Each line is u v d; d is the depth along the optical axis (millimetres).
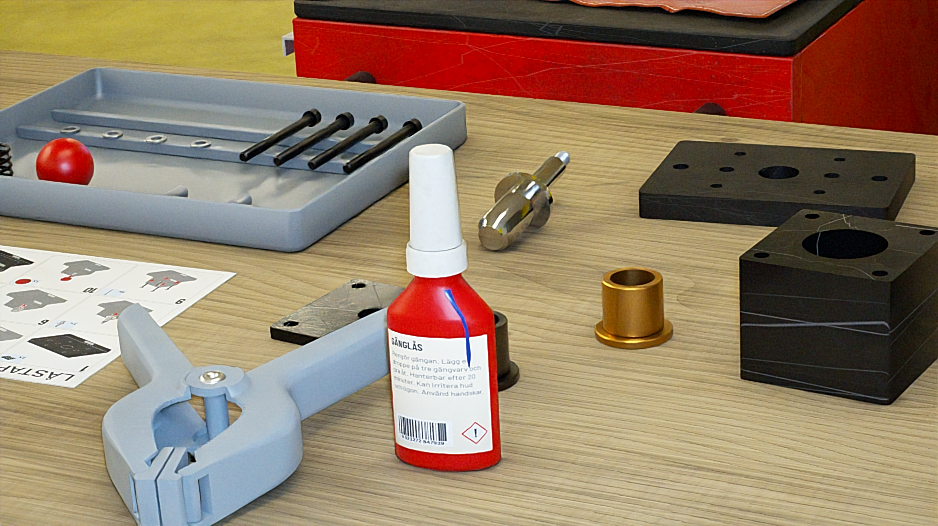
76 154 1303
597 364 1067
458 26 1847
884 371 1005
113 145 1387
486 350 952
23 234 1269
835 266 1010
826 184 1237
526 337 1100
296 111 1426
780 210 1218
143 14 5251
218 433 988
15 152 1392
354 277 1184
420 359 954
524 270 1181
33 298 1177
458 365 951
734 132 1373
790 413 1008
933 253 1030
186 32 5089
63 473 988
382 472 973
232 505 936
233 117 1436
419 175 930
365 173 1270
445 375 953
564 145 1366
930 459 960
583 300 1140
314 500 952
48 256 1233
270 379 987
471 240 1226
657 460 971
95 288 1186
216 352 1102
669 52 1775
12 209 1290
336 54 1905
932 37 2069
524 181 1221
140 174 1342
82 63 1582
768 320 1026
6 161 1331
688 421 1005
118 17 5237
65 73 1561
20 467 995
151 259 1223
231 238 1231
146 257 1226
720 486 946
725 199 1225
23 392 1069
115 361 1098
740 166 1271
